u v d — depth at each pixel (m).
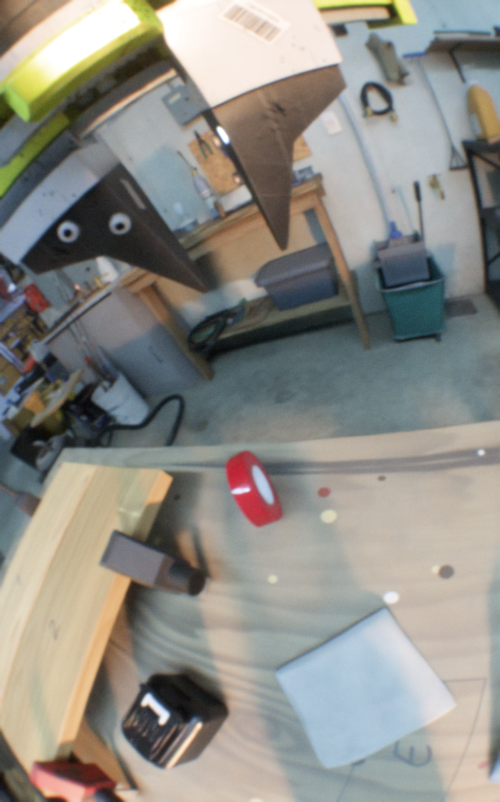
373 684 0.126
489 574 0.141
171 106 0.902
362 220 1.244
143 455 0.454
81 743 0.129
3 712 0.114
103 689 0.189
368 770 0.072
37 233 0.058
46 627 0.201
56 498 0.368
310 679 0.146
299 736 0.115
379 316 1.591
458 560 0.162
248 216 1.014
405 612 0.157
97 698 0.180
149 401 2.263
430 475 0.221
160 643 0.218
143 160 1.208
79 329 1.885
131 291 1.495
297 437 1.291
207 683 0.173
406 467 0.238
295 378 1.579
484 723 0.061
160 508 0.353
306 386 1.492
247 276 1.699
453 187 0.934
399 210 1.137
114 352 1.988
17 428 2.040
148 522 0.266
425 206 1.069
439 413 1.000
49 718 0.114
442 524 0.188
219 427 1.607
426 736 0.077
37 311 2.288
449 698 0.091
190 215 1.453
